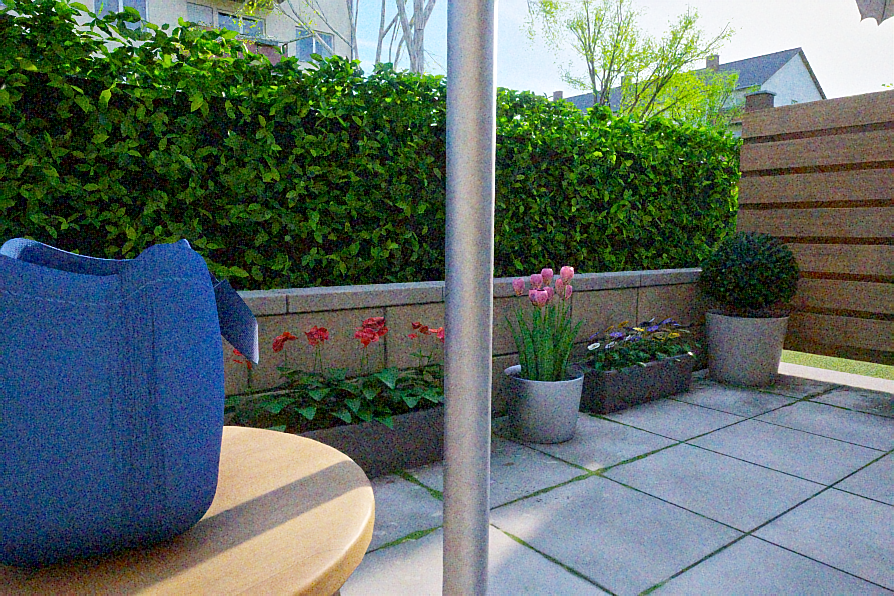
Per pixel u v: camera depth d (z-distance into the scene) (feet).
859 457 5.648
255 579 0.963
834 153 8.438
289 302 5.248
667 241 10.089
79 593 0.922
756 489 4.920
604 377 6.786
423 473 5.183
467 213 1.658
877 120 8.019
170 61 5.361
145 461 0.956
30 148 4.612
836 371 9.372
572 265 8.740
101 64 5.462
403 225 6.700
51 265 1.396
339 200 6.455
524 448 5.804
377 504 4.589
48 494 0.905
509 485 4.954
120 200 5.221
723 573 3.699
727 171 11.017
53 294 0.897
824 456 5.665
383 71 6.431
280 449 1.534
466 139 1.639
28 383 0.879
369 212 6.549
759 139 9.289
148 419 0.950
